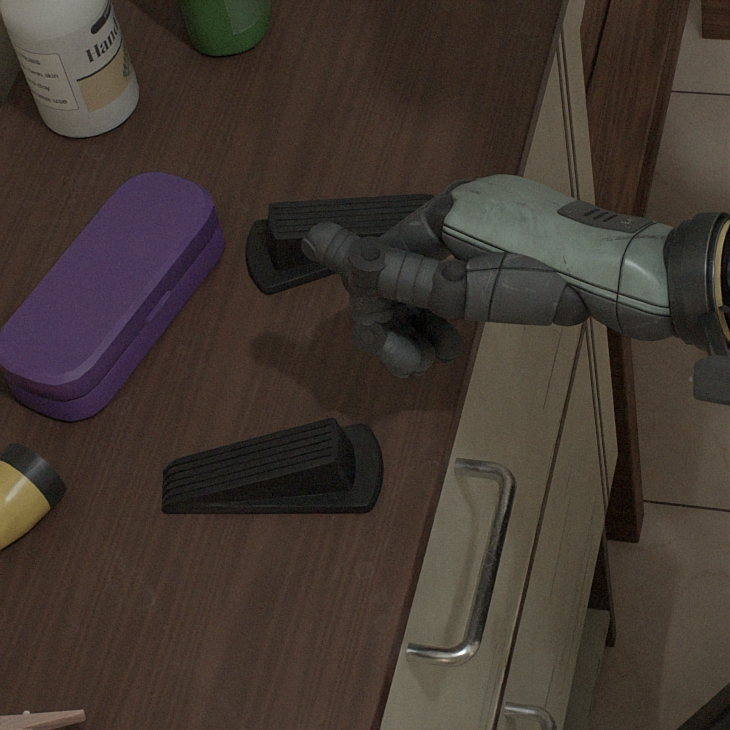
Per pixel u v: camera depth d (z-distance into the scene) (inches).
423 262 37.18
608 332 70.85
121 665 39.63
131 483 42.34
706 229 36.26
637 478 79.15
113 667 39.63
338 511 40.96
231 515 41.43
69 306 43.59
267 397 43.19
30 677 39.79
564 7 49.74
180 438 42.88
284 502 41.15
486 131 47.04
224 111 48.85
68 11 46.02
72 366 42.52
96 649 39.95
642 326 36.77
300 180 47.01
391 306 39.12
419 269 37.12
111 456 42.87
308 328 44.20
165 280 44.00
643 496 83.15
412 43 49.28
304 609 39.75
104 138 48.93
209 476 41.44
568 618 61.69
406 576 39.85
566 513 59.26
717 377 33.20
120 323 43.12
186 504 41.42
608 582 75.38
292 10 50.72
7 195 48.25
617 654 78.83
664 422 85.27
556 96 50.96
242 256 45.82
